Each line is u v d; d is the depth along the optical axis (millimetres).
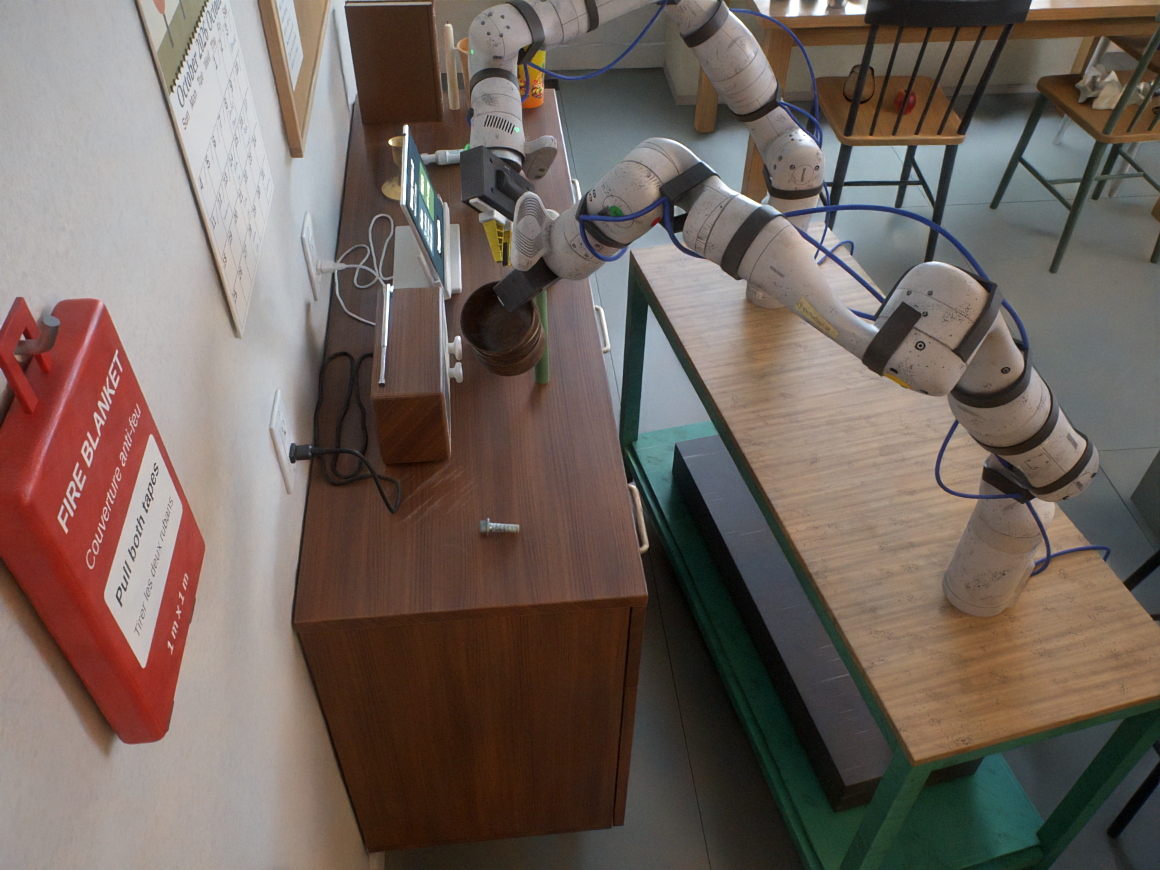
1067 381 2819
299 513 1311
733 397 1734
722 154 3687
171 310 838
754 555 2029
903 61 3911
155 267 805
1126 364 2877
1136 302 3089
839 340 937
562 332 1618
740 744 2007
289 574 1228
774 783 1804
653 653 2154
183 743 801
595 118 3863
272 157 1287
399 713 1389
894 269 3189
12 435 518
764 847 1861
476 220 1846
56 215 626
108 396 599
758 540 2057
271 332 1213
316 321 1532
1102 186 3463
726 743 2008
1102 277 3180
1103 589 1457
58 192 632
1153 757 2010
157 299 805
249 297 1083
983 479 1288
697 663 2138
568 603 1244
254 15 1238
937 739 1281
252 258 1109
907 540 1514
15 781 532
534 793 1602
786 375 1778
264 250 1204
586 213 1046
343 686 1326
